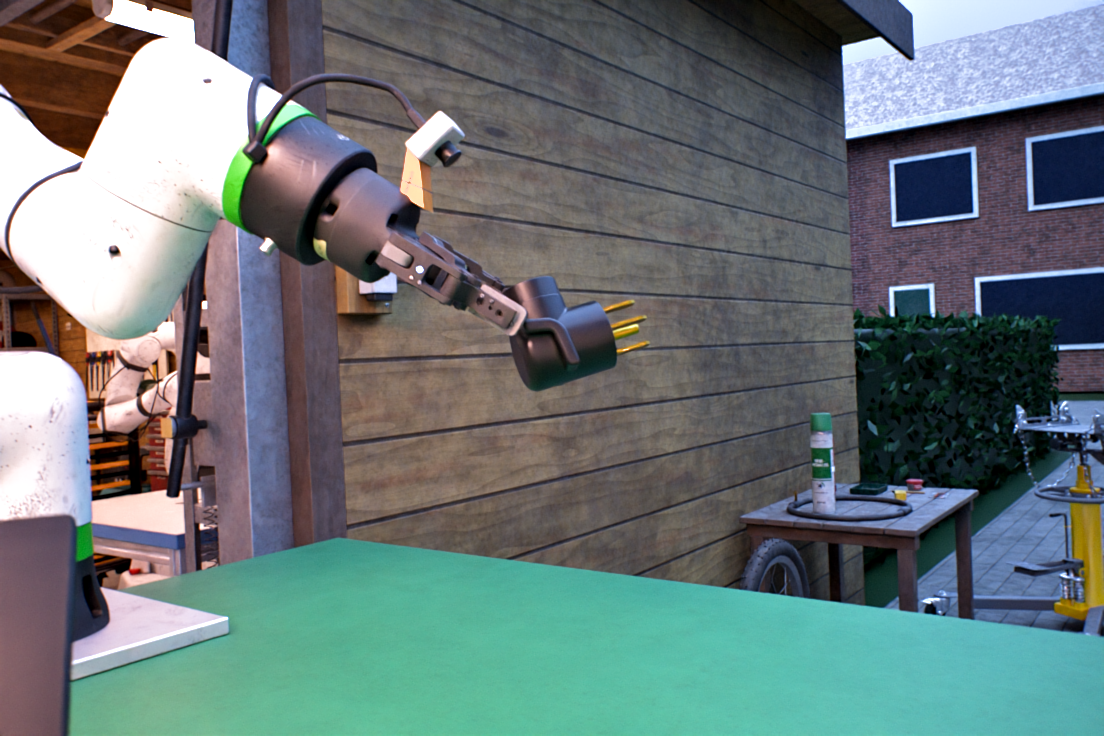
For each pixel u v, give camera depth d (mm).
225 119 646
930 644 720
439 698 652
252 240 1453
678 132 2487
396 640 793
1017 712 583
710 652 725
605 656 727
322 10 1516
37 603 222
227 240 1446
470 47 1811
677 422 2437
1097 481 6735
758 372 2859
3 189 711
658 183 2392
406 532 1636
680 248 2477
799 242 3160
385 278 1520
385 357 1607
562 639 775
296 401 1484
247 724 621
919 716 584
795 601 858
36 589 225
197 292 1434
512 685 672
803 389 3152
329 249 663
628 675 682
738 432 2733
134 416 3031
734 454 2707
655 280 2365
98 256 669
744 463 2760
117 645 763
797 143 3171
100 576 4681
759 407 2858
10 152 734
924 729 564
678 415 2443
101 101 3592
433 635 803
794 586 2334
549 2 2027
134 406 3021
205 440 1516
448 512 1724
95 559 4364
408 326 1654
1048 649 697
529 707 628
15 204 699
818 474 2630
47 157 729
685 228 2503
